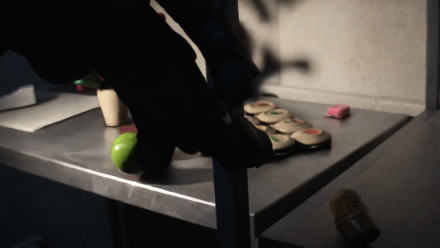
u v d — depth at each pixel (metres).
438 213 0.679
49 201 2.036
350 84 1.261
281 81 1.362
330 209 0.663
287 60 1.339
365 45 1.219
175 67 0.419
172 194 0.898
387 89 1.214
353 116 1.194
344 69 1.261
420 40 1.147
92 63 0.393
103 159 1.049
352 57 1.243
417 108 1.185
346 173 0.819
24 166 1.121
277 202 0.851
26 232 2.182
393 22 1.171
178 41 0.490
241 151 0.465
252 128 0.483
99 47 0.382
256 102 1.251
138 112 0.482
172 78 0.413
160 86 0.408
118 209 1.820
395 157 0.853
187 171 0.974
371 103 1.244
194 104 0.421
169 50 0.489
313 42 1.289
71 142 1.147
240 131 0.457
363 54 1.227
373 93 1.235
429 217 0.672
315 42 1.286
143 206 0.943
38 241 2.004
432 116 1.019
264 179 0.924
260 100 1.346
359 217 0.620
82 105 1.387
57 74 0.388
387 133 1.114
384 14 1.178
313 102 1.305
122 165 0.920
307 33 1.292
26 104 1.397
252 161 0.492
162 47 0.486
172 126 0.424
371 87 1.234
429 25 1.033
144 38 0.407
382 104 1.229
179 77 0.417
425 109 1.069
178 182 0.934
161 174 0.969
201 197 0.876
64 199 1.981
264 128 1.089
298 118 1.204
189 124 0.423
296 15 1.297
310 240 0.644
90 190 1.015
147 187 0.928
